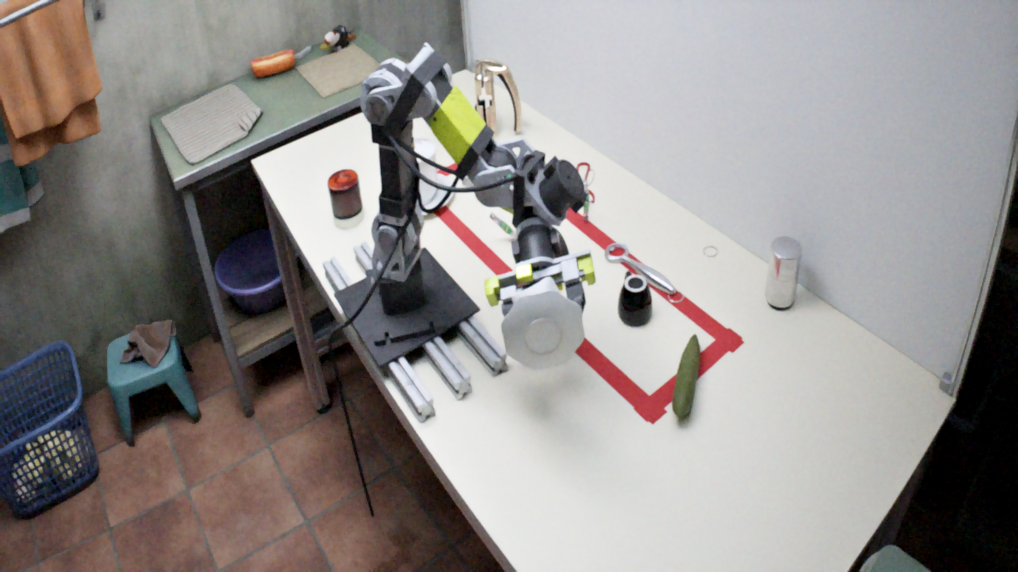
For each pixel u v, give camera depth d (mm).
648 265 1343
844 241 1131
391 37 2573
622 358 1154
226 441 1953
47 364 1937
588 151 1700
